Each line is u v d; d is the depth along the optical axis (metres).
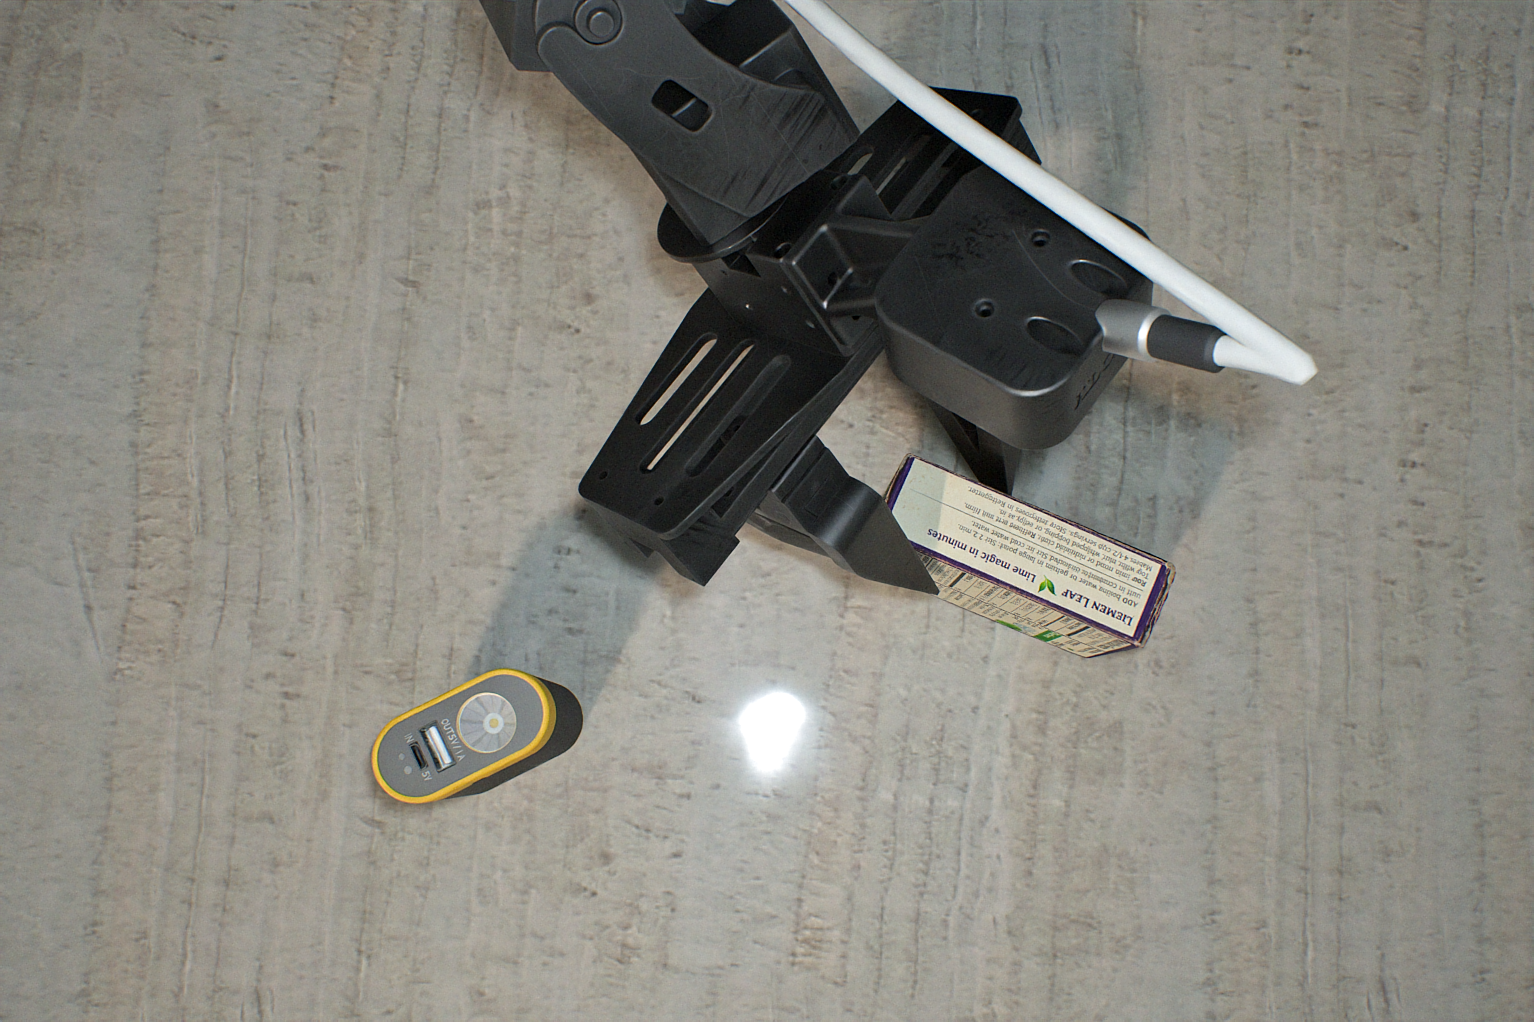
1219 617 0.554
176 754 0.546
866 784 0.546
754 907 0.540
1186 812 0.544
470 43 0.584
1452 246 0.574
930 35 0.585
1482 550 0.558
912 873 0.541
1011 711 0.549
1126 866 0.542
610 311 0.569
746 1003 0.535
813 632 0.553
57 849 0.542
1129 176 0.577
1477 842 0.543
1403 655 0.552
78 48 0.583
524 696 0.458
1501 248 0.574
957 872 0.541
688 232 0.402
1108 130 0.580
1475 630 0.554
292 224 0.574
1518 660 0.552
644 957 0.537
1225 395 0.565
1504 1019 0.535
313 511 0.559
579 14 0.338
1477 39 0.585
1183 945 0.538
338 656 0.551
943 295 0.339
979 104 0.434
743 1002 0.535
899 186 0.430
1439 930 0.539
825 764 0.546
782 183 0.374
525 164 0.577
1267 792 0.546
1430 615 0.554
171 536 0.557
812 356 0.404
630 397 0.565
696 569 0.407
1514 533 0.559
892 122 0.450
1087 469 0.562
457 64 0.582
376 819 0.543
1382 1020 0.535
